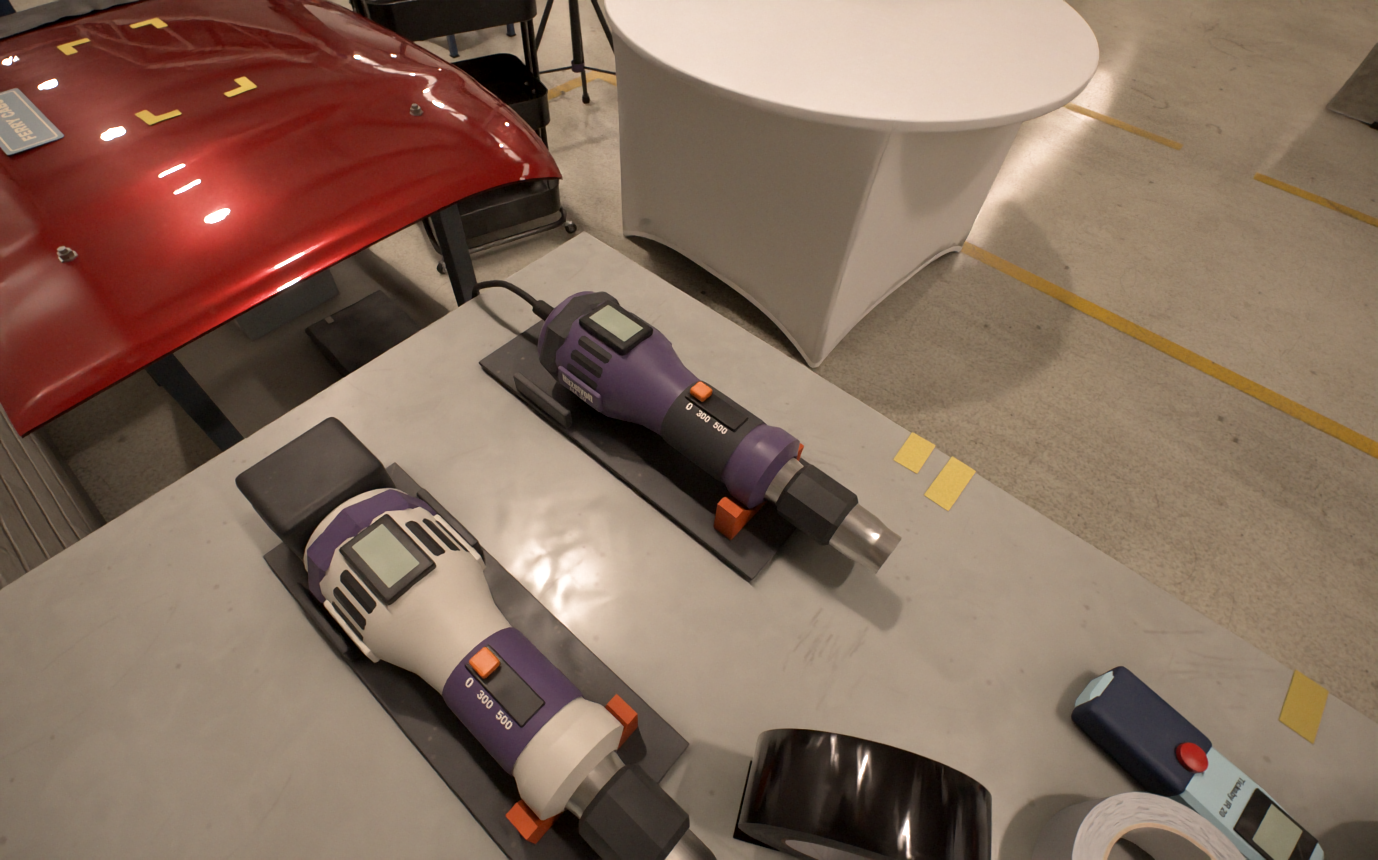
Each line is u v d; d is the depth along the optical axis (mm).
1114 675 440
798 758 327
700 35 1434
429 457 558
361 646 395
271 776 403
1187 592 1474
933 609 493
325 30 1202
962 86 1340
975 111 1274
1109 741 423
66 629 453
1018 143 2716
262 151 942
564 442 574
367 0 1681
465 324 659
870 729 438
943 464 578
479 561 438
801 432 593
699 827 398
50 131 928
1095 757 432
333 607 409
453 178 973
